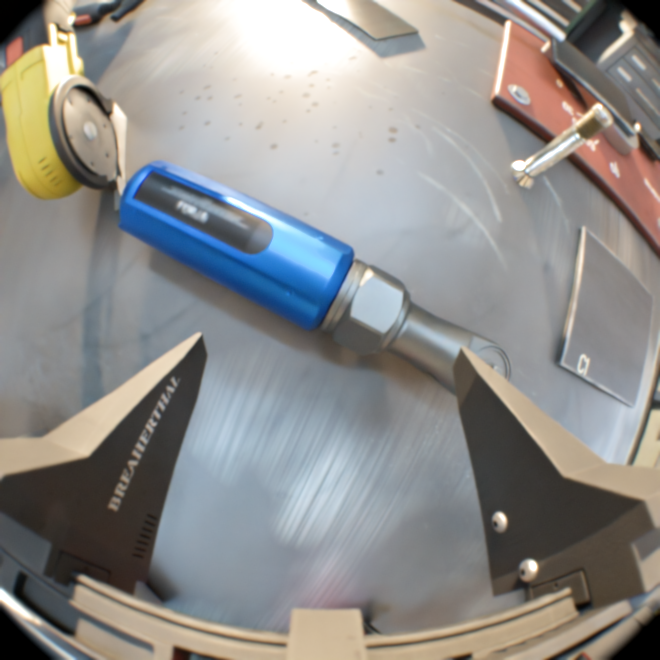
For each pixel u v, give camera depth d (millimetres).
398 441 159
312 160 160
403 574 156
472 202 166
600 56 576
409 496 158
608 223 178
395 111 165
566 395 168
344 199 160
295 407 155
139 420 62
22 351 141
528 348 166
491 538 66
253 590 149
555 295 169
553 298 169
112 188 147
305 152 160
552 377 167
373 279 121
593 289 167
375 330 120
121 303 149
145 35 154
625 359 168
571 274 171
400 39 169
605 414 172
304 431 155
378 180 162
